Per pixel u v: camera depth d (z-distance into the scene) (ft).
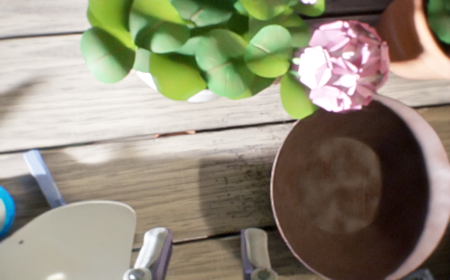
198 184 1.392
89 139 1.339
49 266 1.237
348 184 1.472
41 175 1.267
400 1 1.320
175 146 1.384
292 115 0.820
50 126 1.319
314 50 0.625
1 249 1.107
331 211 1.457
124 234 1.319
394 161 1.477
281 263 1.427
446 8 1.112
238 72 0.909
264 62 0.817
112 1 0.846
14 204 1.293
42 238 1.202
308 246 1.356
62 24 1.340
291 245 1.269
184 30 0.837
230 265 1.398
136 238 1.351
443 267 1.530
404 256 1.371
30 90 1.314
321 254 1.364
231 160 1.415
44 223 1.182
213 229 1.394
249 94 1.030
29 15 1.324
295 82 0.831
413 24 1.207
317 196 1.451
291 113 0.818
